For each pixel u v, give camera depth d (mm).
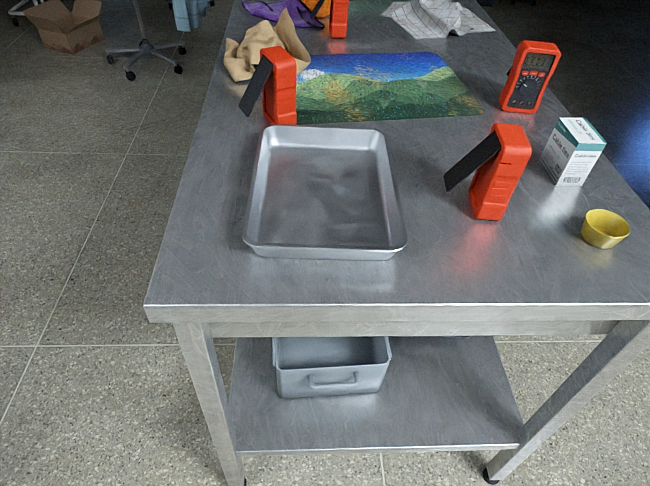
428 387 1162
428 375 1186
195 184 734
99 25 3134
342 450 1044
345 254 615
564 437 1362
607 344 773
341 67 1072
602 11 4282
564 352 1575
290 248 593
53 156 2204
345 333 737
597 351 798
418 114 934
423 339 1264
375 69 1075
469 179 786
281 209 698
